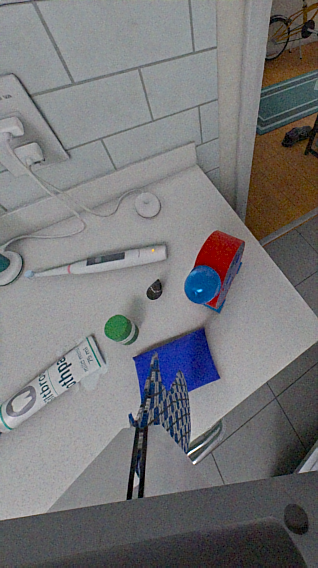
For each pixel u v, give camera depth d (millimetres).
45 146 396
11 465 299
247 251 468
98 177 495
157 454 105
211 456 895
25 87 338
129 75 397
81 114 399
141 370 341
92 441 311
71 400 336
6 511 277
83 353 360
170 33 386
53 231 500
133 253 438
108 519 61
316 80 2549
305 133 1947
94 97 392
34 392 320
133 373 353
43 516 61
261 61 507
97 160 471
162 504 66
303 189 1661
